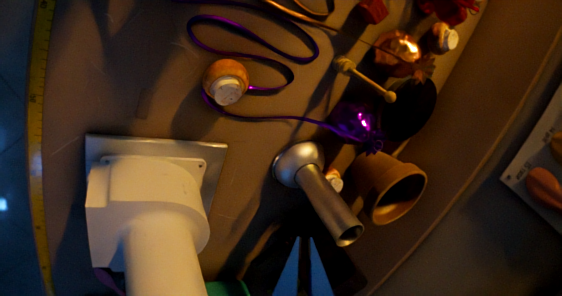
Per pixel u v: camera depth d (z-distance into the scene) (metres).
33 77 0.241
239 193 0.443
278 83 0.358
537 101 0.347
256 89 0.352
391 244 0.526
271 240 0.547
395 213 0.480
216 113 0.351
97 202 0.268
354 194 0.561
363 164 0.471
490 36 0.399
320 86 0.383
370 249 0.566
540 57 0.327
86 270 0.420
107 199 0.274
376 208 0.484
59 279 0.409
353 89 0.407
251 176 0.432
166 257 0.260
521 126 0.368
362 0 0.326
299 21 0.319
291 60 0.346
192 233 0.326
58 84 0.257
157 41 0.276
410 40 0.343
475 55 0.423
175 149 0.348
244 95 0.351
